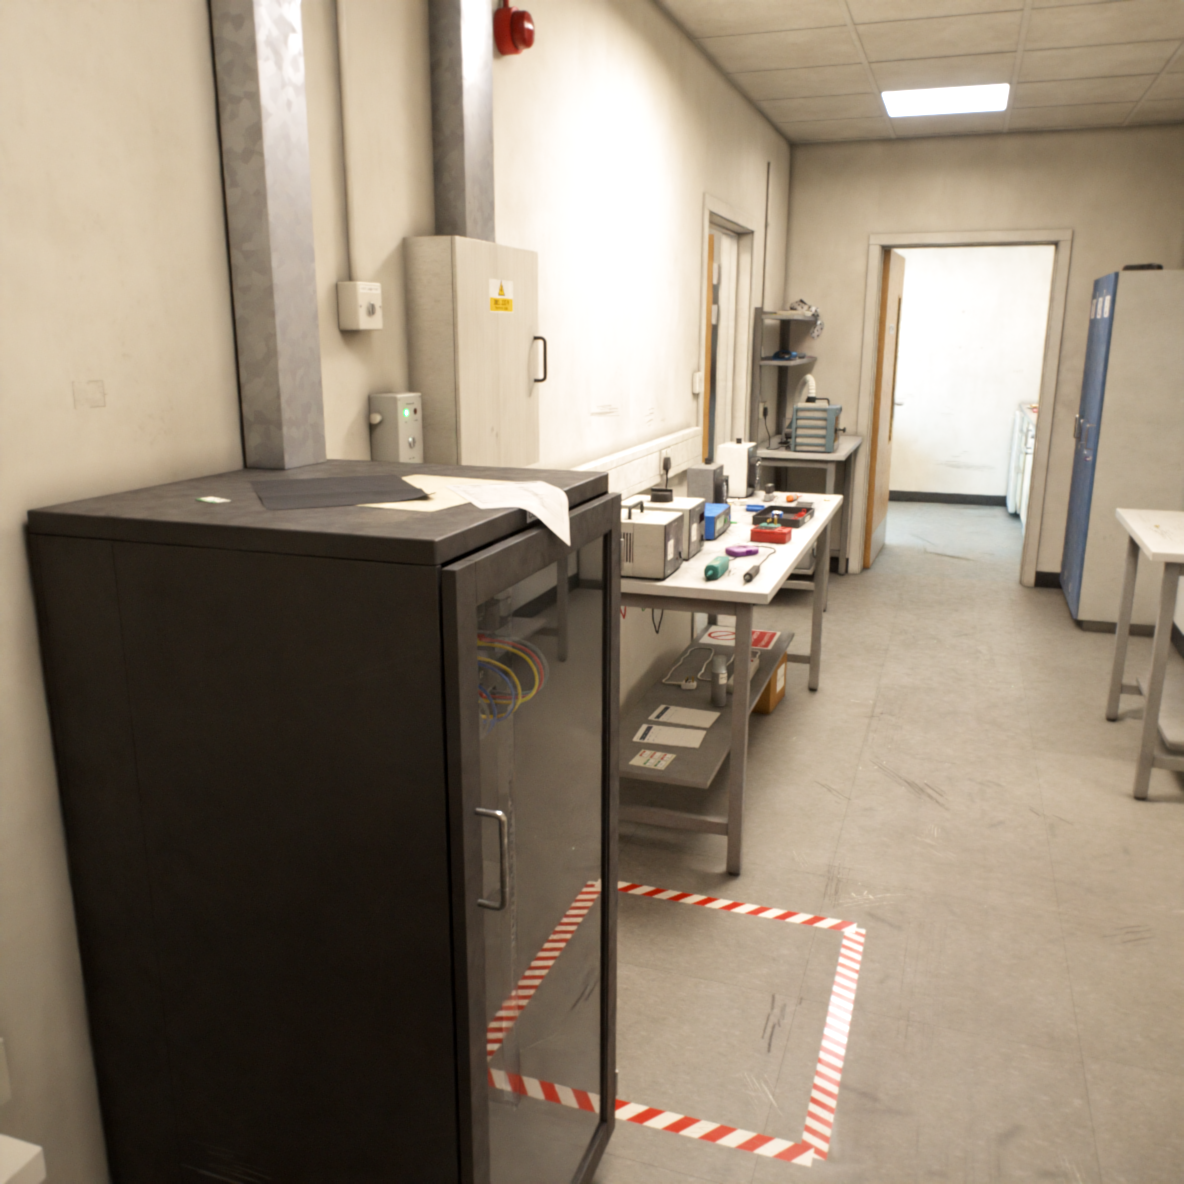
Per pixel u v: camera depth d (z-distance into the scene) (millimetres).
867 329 6441
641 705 3661
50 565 1324
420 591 1156
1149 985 2534
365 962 1305
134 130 1446
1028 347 9075
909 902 2900
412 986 1289
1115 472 5303
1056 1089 2186
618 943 2703
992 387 9241
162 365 1534
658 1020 2402
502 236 2597
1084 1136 2059
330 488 1494
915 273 9233
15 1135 1396
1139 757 3500
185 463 1597
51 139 1319
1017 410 9218
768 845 3219
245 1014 1394
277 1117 1419
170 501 1384
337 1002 1335
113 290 1435
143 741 1341
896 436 9600
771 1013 2427
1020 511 8856
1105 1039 2341
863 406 6553
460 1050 1290
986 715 4311
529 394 2534
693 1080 2210
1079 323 6070
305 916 1320
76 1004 1479
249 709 1273
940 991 2509
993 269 9024
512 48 2475
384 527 1205
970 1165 1986
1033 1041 2333
